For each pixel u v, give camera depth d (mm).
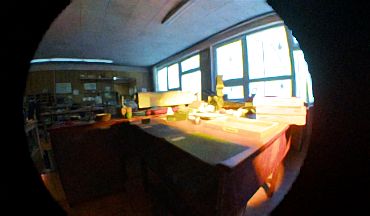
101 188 1129
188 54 4764
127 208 1043
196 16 2727
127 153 1426
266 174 658
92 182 1084
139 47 4425
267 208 872
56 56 4239
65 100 4979
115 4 2151
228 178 409
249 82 3153
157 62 6509
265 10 2252
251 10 2364
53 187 1001
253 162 521
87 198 1057
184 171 726
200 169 737
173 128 839
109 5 2152
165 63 6137
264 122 740
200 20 2892
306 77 1955
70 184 979
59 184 1038
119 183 1225
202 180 633
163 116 1413
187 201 574
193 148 501
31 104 2837
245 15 2590
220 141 558
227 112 1336
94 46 3950
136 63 6464
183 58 5208
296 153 1691
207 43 3968
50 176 995
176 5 2333
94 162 1093
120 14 2486
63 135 952
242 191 487
